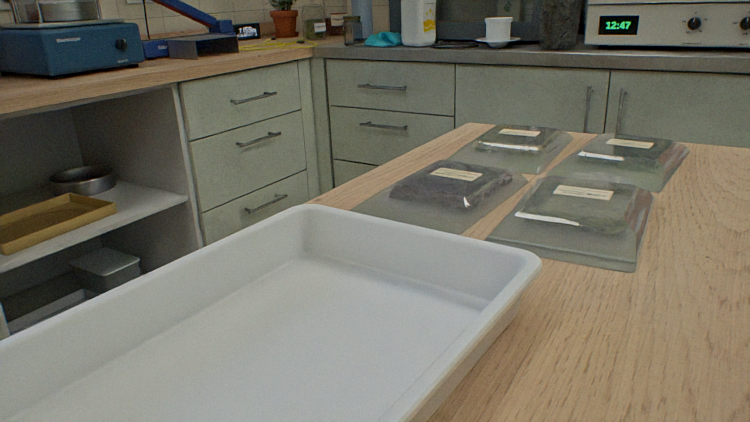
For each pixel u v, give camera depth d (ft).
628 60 5.377
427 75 6.608
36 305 6.439
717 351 1.102
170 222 6.556
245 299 1.338
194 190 6.240
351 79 7.186
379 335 1.180
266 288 1.383
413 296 1.322
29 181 6.640
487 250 1.268
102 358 1.108
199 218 6.363
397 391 1.015
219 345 1.167
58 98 4.726
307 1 9.658
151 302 1.188
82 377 1.077
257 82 6.677
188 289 1.259
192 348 1.161
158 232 6.751
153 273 1.206
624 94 5.465
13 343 0.982
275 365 1.098
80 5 5.380
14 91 4.594
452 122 6.633
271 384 1.045
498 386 1.030
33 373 1.008
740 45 5.115
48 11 5.233
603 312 1.245
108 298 1.116
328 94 7.454
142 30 7.612
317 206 1.541
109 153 6.761
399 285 1.373
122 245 7.274
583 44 6.314
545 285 1.364
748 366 1.056
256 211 7.016
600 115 5.734
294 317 1.256
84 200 5.963
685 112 5.323
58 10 5.259
